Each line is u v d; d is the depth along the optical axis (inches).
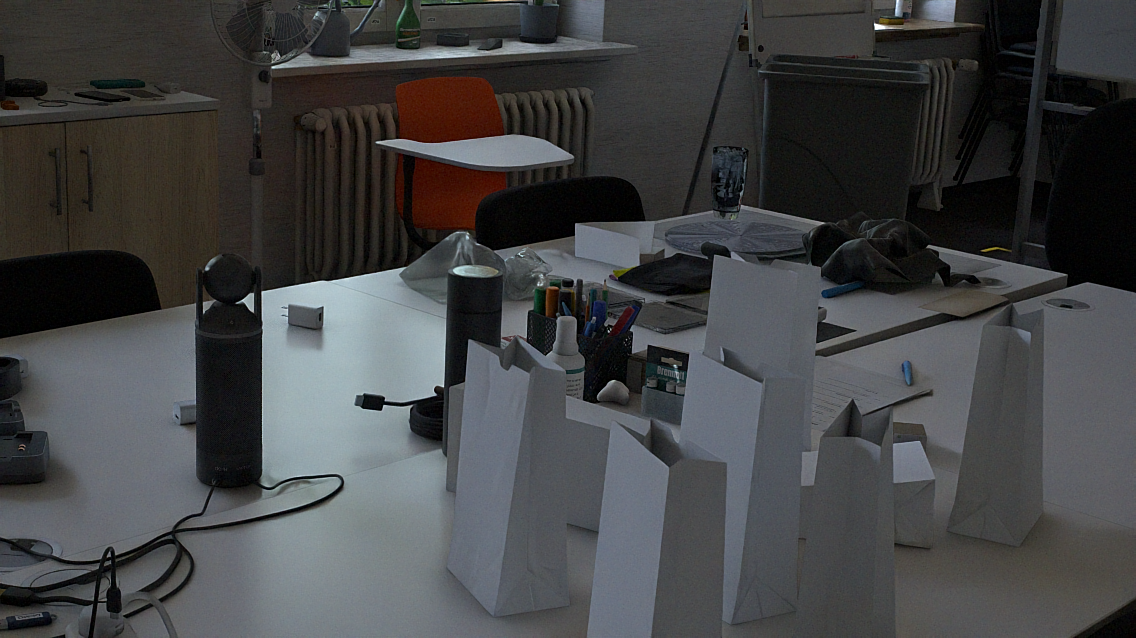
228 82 198.50
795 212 204.39
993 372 74.05
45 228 166.98
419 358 100.10
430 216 194.98
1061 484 85.64
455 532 68.82
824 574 59.37
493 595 65.29
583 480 73.55
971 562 72.69
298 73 198.52
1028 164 212.46
